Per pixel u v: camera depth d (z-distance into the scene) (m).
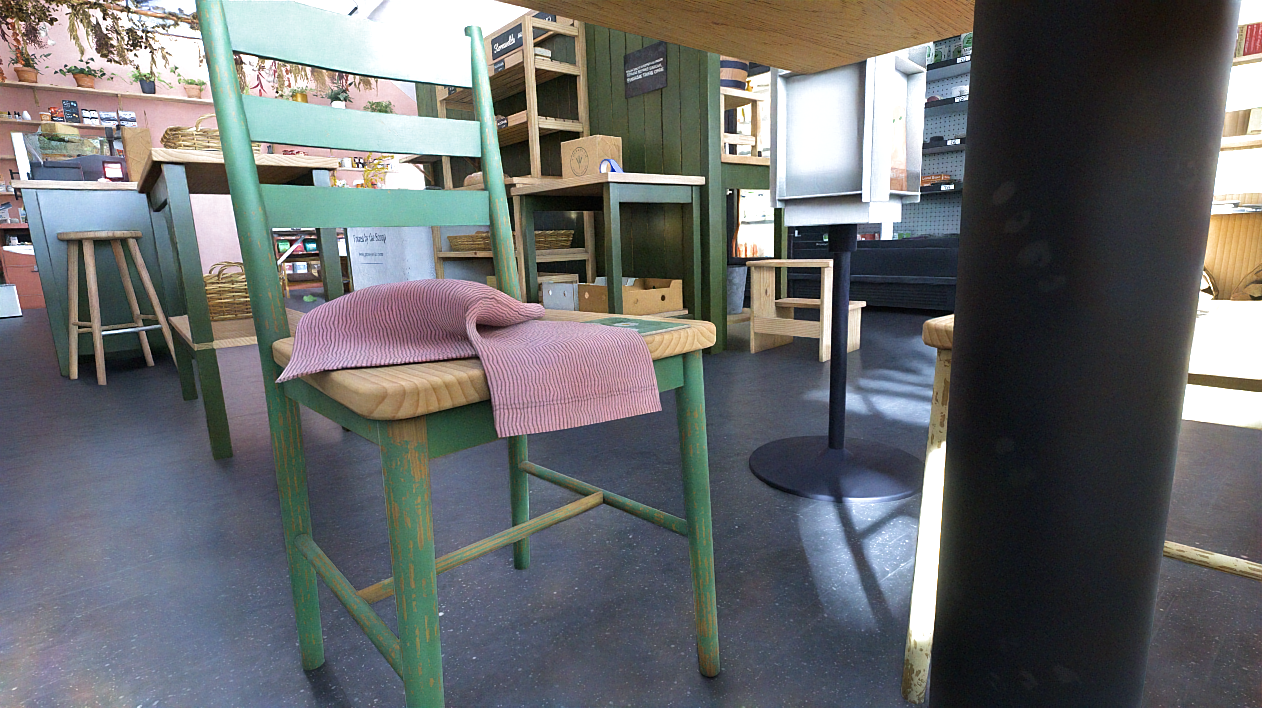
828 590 0.943
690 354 0.681
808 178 1.265
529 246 2.934
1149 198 0.178
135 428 1.969
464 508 1.283
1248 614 0.850
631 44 2.915
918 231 4.396
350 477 1.480
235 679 0.795
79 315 2.907
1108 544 0.199
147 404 2.280
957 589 0.234
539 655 0.820
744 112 5.436
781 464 1.410
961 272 0.223
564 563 1.050
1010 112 0.194
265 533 1.203
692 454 0.706
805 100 1.242
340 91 9.018
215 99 0.675
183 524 1.257
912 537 1.095
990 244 0.206
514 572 1.028
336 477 1.484
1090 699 0.210
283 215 0.726
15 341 4.187
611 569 1.026
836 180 1.227
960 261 0.225
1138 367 0.187
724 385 2.244
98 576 1.064
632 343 0.583
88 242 2.632
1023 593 0.211
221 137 0.680
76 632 0.908
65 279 2.860
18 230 7.153
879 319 3.727
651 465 1.486
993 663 0.223
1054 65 0.182
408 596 0.473
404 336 0.593
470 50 0.891
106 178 3.252
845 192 1.183
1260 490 1.230
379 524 1.224
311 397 0.640
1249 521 1.107
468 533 1.172
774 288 2.889
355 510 1.293
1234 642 0.795
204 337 1.584
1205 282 3.190
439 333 0.601
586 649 0.828
